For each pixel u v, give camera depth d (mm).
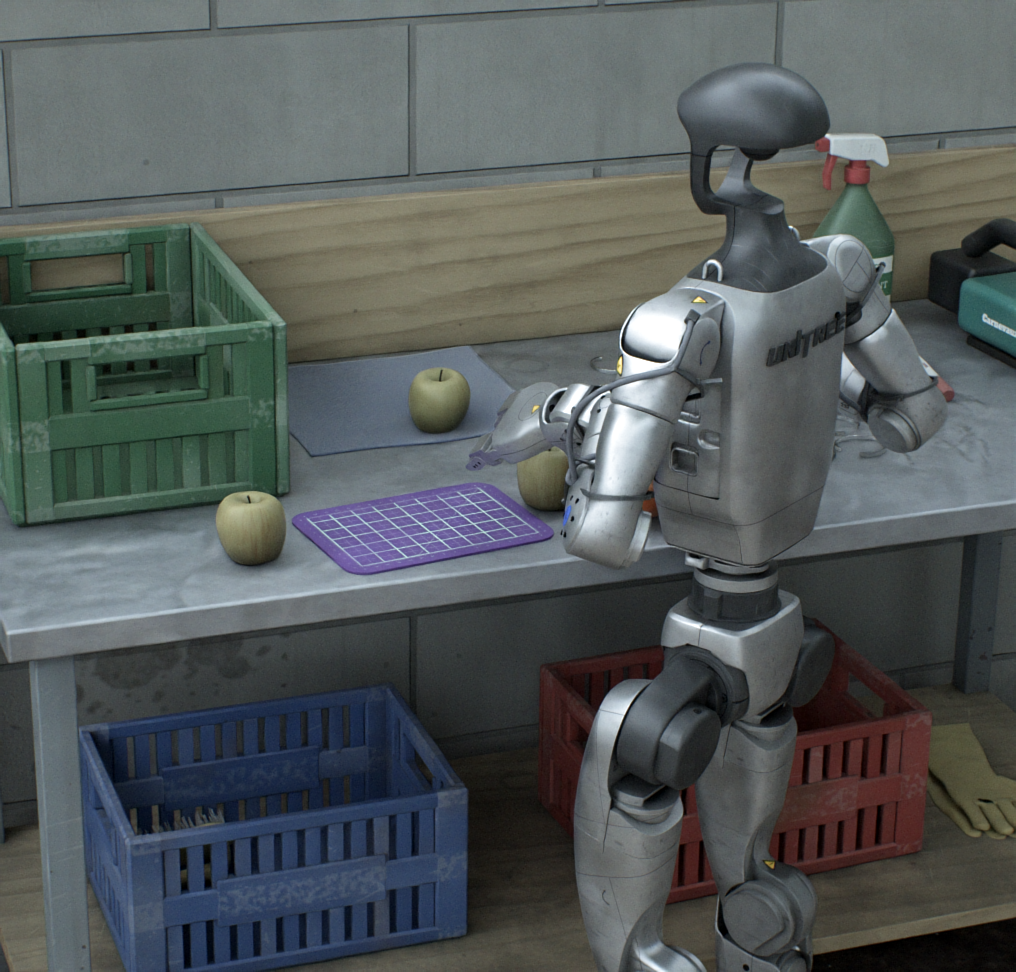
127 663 3443
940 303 3447
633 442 2444
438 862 3078
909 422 2730
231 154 3243
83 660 3420
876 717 3387
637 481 2447
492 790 3474
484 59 3310
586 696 3699
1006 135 3602
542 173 3392
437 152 3333
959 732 3613
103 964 3071
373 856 3047
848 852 3286
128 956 3012
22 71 3121
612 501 2443
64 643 2567
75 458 2775
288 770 3297
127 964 3025
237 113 3227
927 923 3189
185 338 2763
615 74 3376
